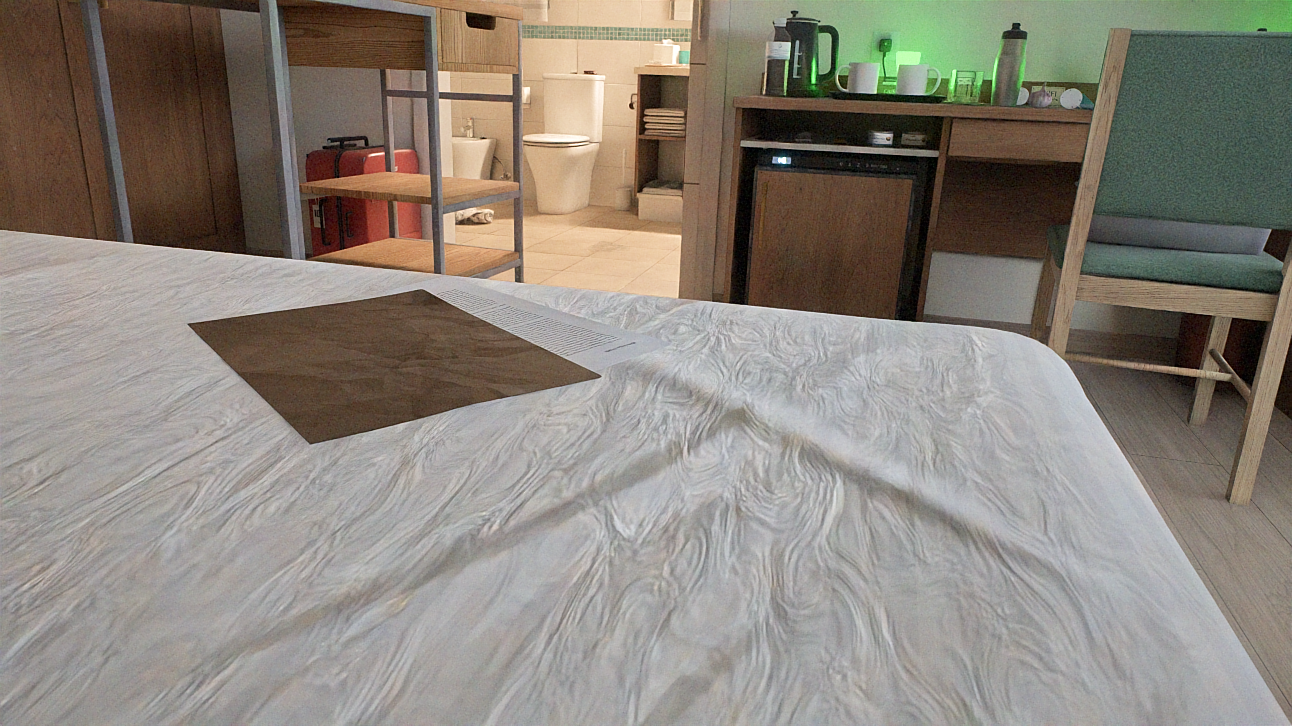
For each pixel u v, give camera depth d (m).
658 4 5.118
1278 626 1.370
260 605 0.344
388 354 0.649
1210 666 0.328
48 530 0.393
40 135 2.622
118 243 0.991
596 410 0.558
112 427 0.506
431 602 0.350
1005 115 2.170
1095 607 0.354
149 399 0.550
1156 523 0.454
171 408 0.537
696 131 2.973
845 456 0.501
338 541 0.393
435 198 2.273
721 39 2.798
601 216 5.157
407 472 0.463
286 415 0.531
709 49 2.819
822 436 0.529
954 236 2.762
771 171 2.391
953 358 0.674
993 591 0.365
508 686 0.304
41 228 2.661
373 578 0.365
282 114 1.716
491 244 4.195
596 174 5.532
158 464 0.462
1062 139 2.165
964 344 0.701
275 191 3.443
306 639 0.325
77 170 2.757
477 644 0.326
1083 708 0.296
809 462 0.492
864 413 0.568
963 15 2.599
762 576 0.377
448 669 0.311
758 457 0.496
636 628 0.338
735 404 0.577
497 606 0.349
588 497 0.442
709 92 2.858
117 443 0.485
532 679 0.308
